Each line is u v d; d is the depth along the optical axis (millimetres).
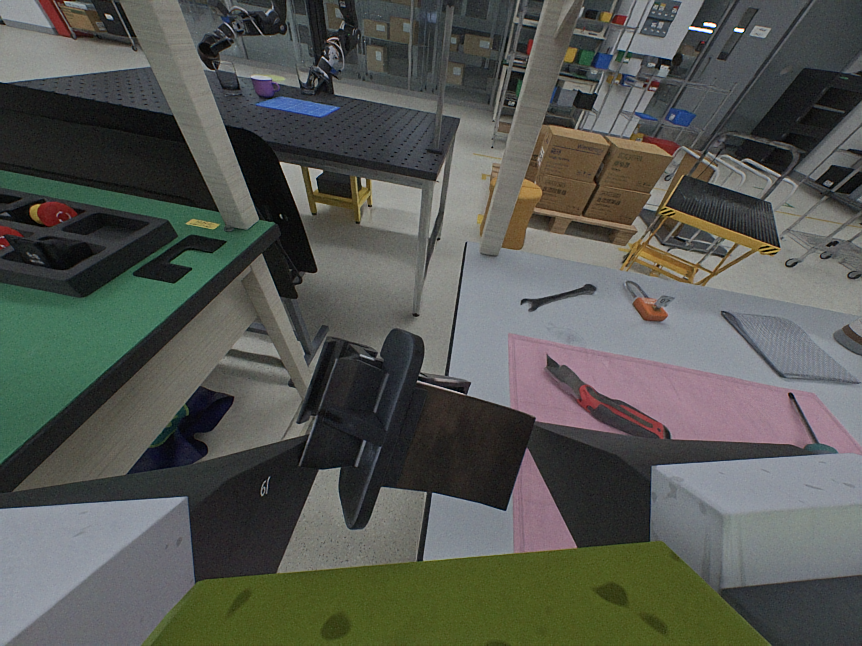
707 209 1334
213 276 400
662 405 372
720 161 2229
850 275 2456
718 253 2408
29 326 313
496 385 361
